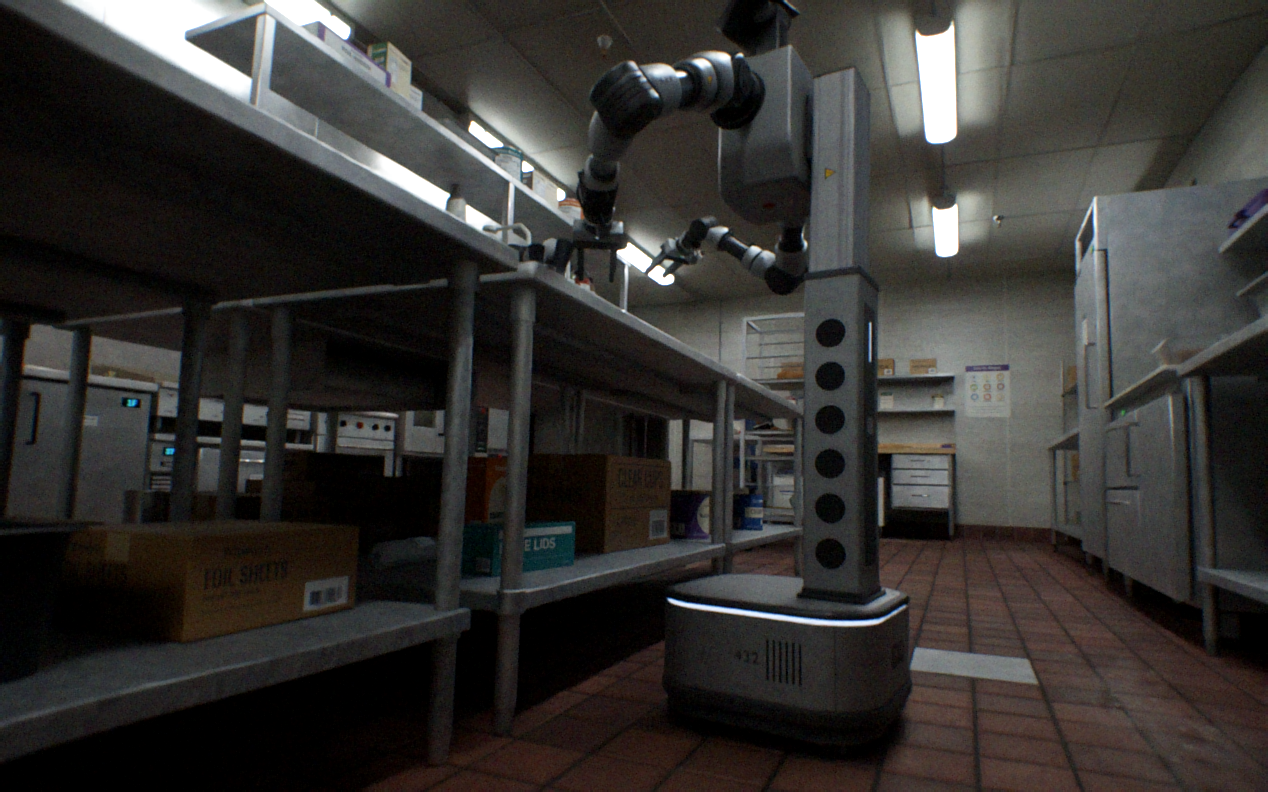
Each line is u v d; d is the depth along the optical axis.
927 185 5.527
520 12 3.608
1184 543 2.337
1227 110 4.151
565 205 3.385
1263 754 1.375
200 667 0.832
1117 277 3.589
